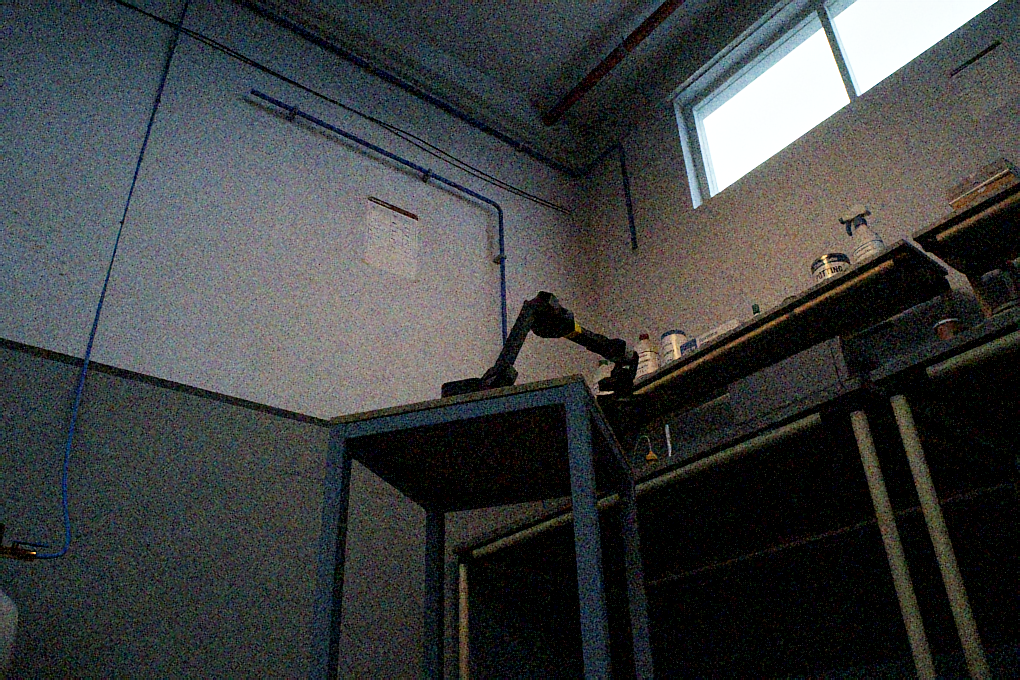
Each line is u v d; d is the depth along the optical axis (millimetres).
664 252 3073
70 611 1681
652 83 3448
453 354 2705
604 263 3365
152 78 2402
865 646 2005
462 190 3038
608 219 3431
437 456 1553
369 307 2561
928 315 2120
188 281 2192
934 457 1733
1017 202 1726
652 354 2659
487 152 3310
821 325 2239
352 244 2629
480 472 1640
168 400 2015
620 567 2531
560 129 3614
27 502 1717
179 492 1935
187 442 2000
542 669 2385
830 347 1694
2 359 1807
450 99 3274
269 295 2341
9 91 2091
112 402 1924
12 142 2038
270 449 2135
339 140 2795
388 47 3091
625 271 3235
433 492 1742
